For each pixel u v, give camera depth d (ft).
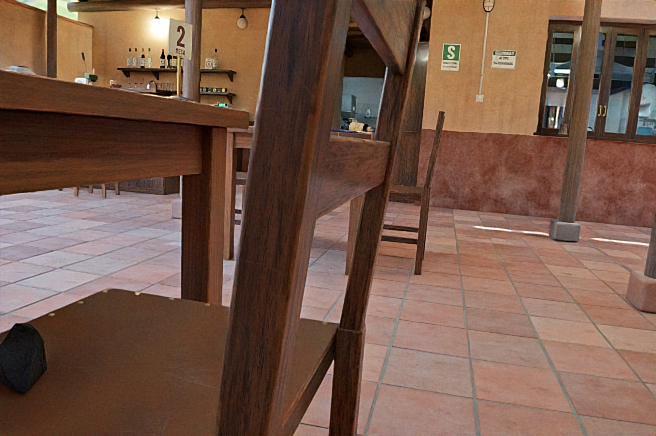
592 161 17.231
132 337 1.890
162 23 23.474
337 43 0.710
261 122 0.706
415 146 19.127
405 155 19.271
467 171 18.330
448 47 17.807
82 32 23.784
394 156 1.908
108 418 1.342
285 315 0.751
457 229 13.974
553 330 6.363
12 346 1.453
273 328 0.752
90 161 1.859
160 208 14.209
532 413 4.266
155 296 2.379
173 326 2.029
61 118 1.688
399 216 15.752
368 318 6.415
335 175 1.001
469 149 18.192
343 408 2.111
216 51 22.631
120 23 24.011
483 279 8.716
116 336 1.887
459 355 5.427
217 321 2.120
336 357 2.082
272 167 0.713
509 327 6.388
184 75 12.183
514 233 13.941
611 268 10.223
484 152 18.080
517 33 17.183
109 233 10.428
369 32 1.173
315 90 0.682
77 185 1.804
